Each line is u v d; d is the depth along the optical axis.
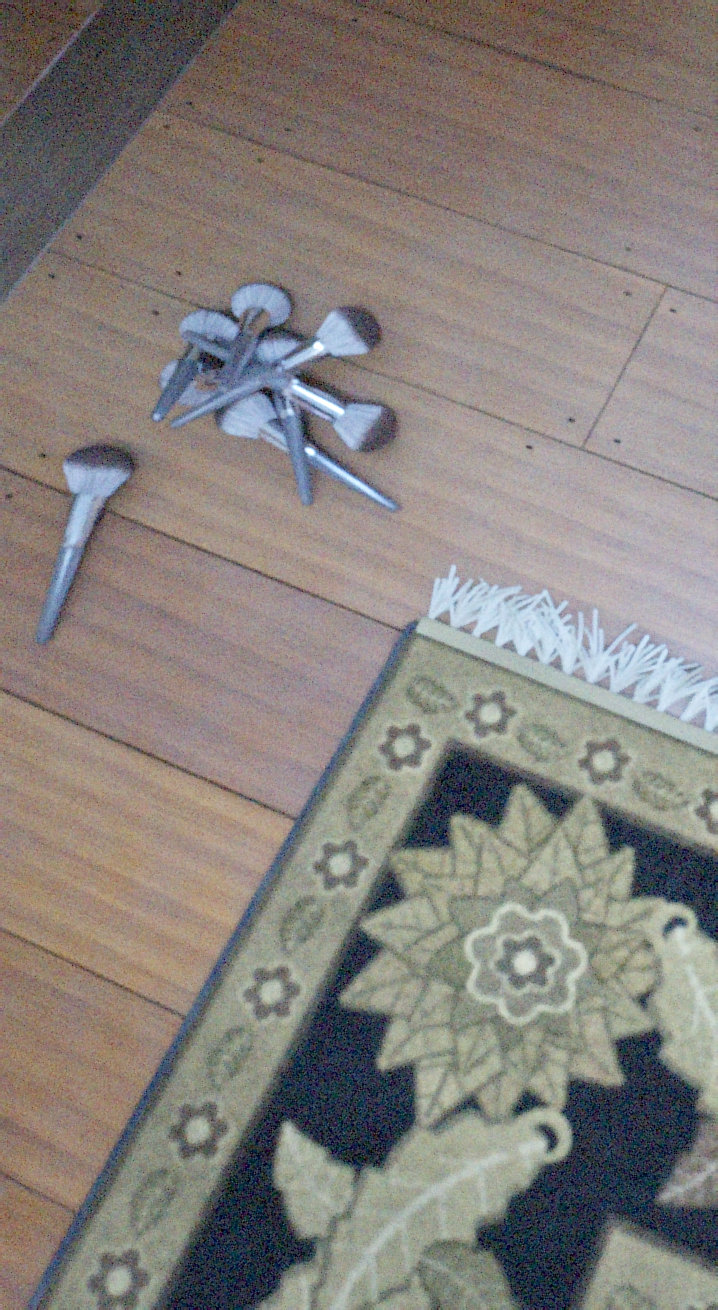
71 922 0.648
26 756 0.684
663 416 0.774
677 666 0.707
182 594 0.724
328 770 0.675
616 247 0.826
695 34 0.904
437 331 0.799
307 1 0.916
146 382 0.782
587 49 0.897
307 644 0.711
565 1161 0.597
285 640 0.712
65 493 0.756
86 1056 0.622
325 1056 0.615
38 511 0.745
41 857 0.662
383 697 0.691
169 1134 0.600
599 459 0.761
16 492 0.750
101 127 0.866
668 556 0.735
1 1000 0.632
